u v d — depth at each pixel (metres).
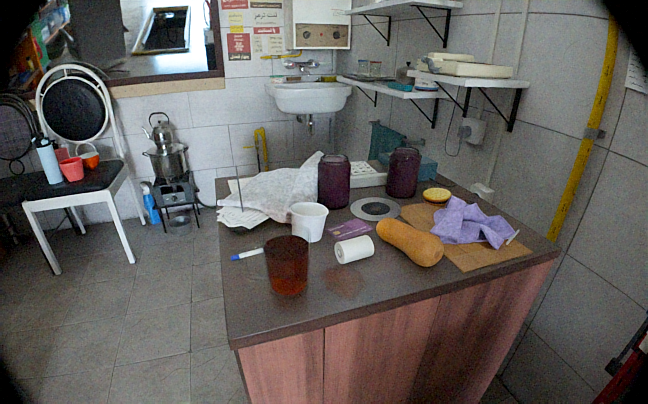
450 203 0.610
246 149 2.096
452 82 0.752
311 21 1.625
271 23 1.769
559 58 0.681
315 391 0.515
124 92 1.639
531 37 0.739
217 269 1.602
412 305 0.482
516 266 0.529
